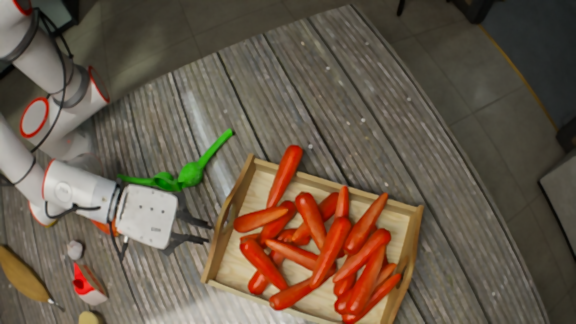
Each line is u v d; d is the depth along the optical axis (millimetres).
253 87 930
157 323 699
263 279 698
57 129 690
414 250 667
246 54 973
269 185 818
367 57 971
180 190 794
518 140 1720
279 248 684
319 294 727
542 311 696
